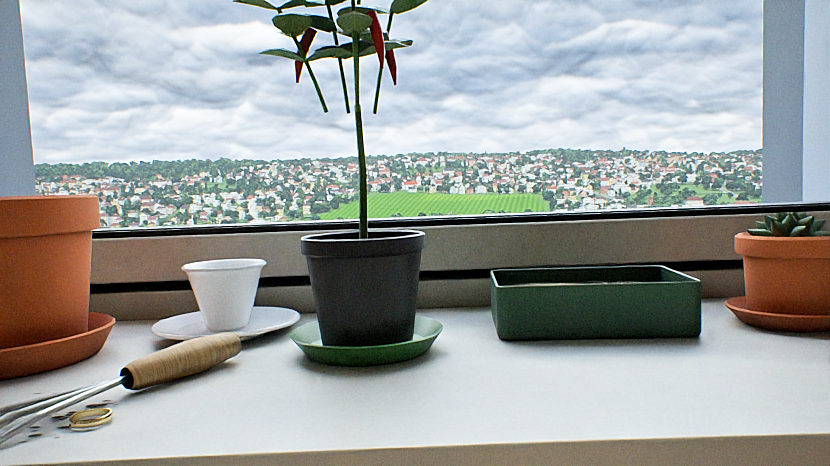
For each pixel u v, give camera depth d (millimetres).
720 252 634
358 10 445
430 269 634
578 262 634
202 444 309
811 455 297
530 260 633
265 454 296
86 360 482
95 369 455
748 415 321
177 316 573
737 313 512
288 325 526
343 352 423
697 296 475
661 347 455
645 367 408
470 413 337
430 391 375
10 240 436
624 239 632
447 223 638
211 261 570
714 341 467
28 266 445
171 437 320
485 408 343
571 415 329
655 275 571
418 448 296
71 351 461
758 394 351
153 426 337
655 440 296
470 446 296
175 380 419
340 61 470
